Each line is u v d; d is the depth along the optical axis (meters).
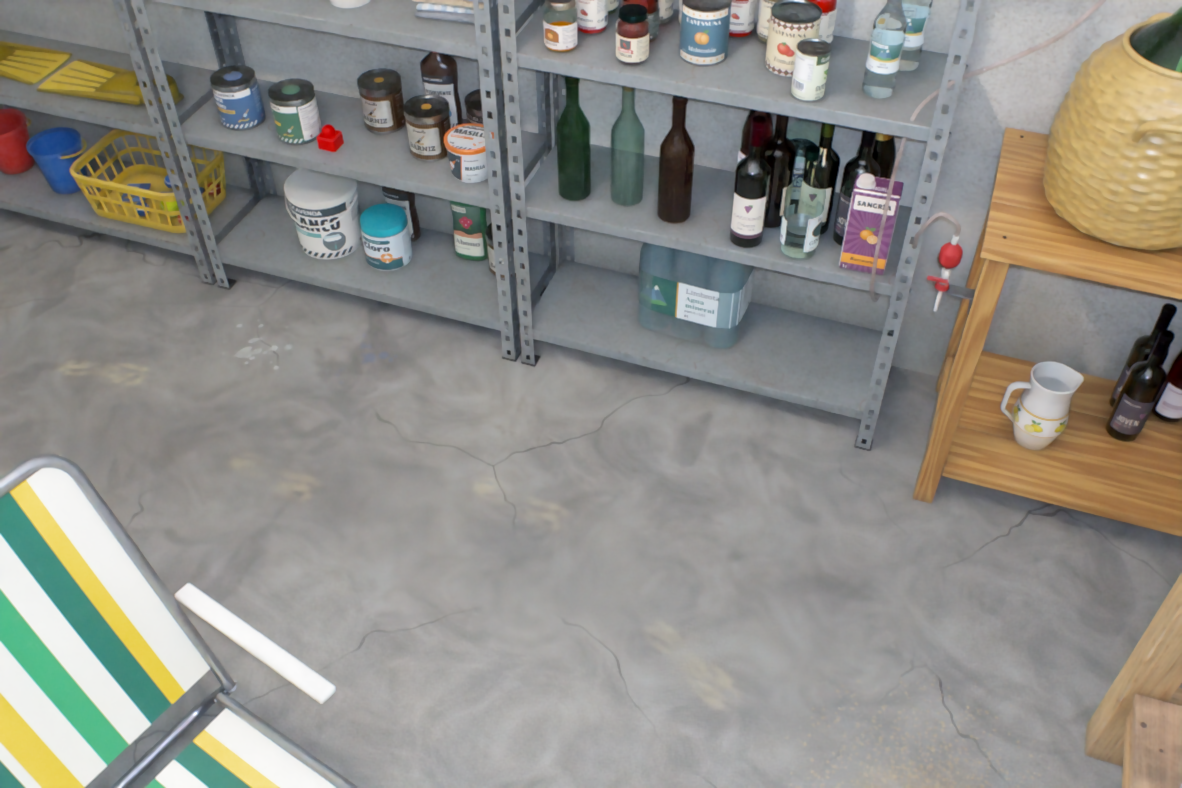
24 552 1.764
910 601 2.405
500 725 2.211
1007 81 2.299
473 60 2.724
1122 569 2.457
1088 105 1.959
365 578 2.460
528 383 2.879
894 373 2.893
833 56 2.282
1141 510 2.407
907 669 2.290
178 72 3.010
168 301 3.117
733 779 2.128
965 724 2.203
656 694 2.256
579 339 2.816
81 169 3.253
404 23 2.396
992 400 2.642
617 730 2.202
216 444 2.740
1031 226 2.110
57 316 3.078
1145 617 2.370
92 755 1.870
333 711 2.235
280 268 3.024
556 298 2.927
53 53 3.080
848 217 2.313
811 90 2.141
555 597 2.421
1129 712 2.012
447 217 3.108
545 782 2.128
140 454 2.720
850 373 2.723
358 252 3.069
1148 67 1.878
